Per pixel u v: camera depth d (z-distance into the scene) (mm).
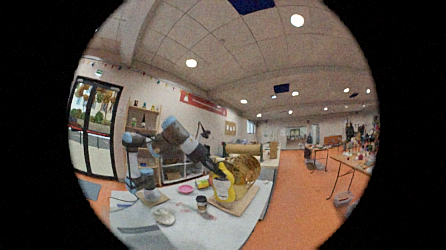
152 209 236
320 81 1601
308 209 481
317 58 935
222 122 3937
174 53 1404
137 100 1373
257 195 509
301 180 1432
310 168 1799
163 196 389
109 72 614
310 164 2037
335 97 1940
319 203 439
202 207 336
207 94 3250
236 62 1813
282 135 6838
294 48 1027
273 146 1057
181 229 177
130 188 187
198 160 285
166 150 280
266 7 412
